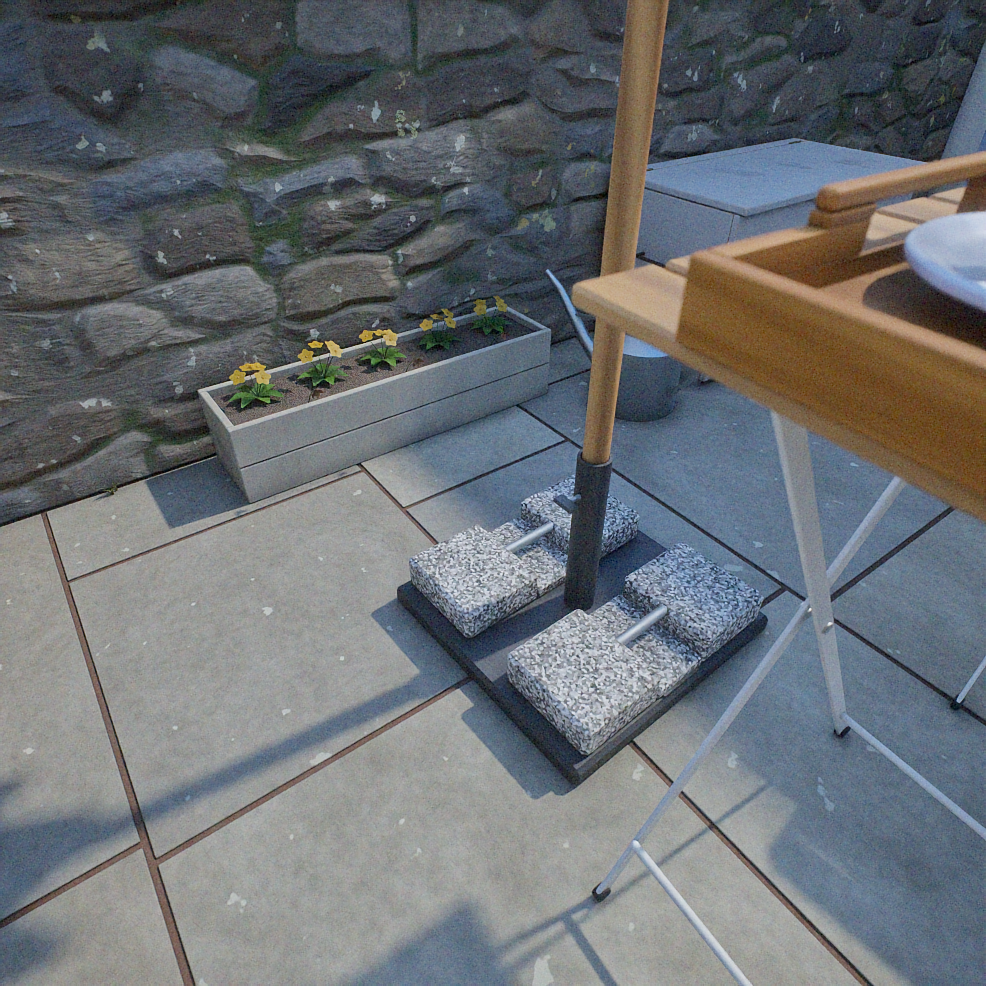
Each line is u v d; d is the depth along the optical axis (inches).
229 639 43.65
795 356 9.69
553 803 35.13
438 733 38.33
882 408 8.85
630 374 62.20
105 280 48.31
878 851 33.29
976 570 49.04
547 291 74.01
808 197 63.26
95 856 32.92
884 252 13.10
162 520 53.06
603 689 36.29
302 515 53.63
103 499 55.13
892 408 8.74
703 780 36.17
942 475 8.50
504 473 58.25
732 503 55.11
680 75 69.79
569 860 32.88
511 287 70.73
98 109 43.22
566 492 50.03
